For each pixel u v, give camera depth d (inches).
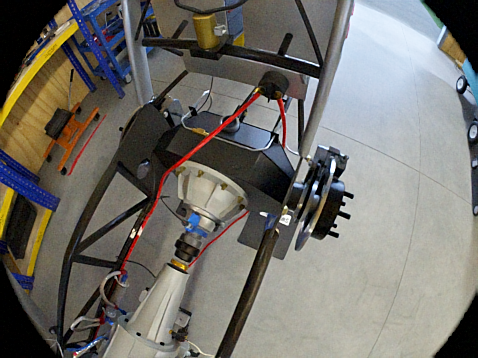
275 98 21.37
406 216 46.90
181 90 64.19
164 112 29.00
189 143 24.10
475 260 38.79
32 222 45.49
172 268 25.00
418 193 48.75
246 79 22.80
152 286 24.46
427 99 60.89
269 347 38.79
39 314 14.95
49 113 54.65
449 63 72.69
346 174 51.80
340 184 24.02
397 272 42.25
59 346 16.90
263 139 25.30
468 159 51.31
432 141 54.29
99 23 55.24
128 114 62.46
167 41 16.81
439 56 74.12
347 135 55.69
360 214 48.11
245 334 40.22
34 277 43.89
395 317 38.09
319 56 12.74
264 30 16.11
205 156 23.41
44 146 57.47
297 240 27.50
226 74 23.20
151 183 30.34
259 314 41.78
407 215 46.97
